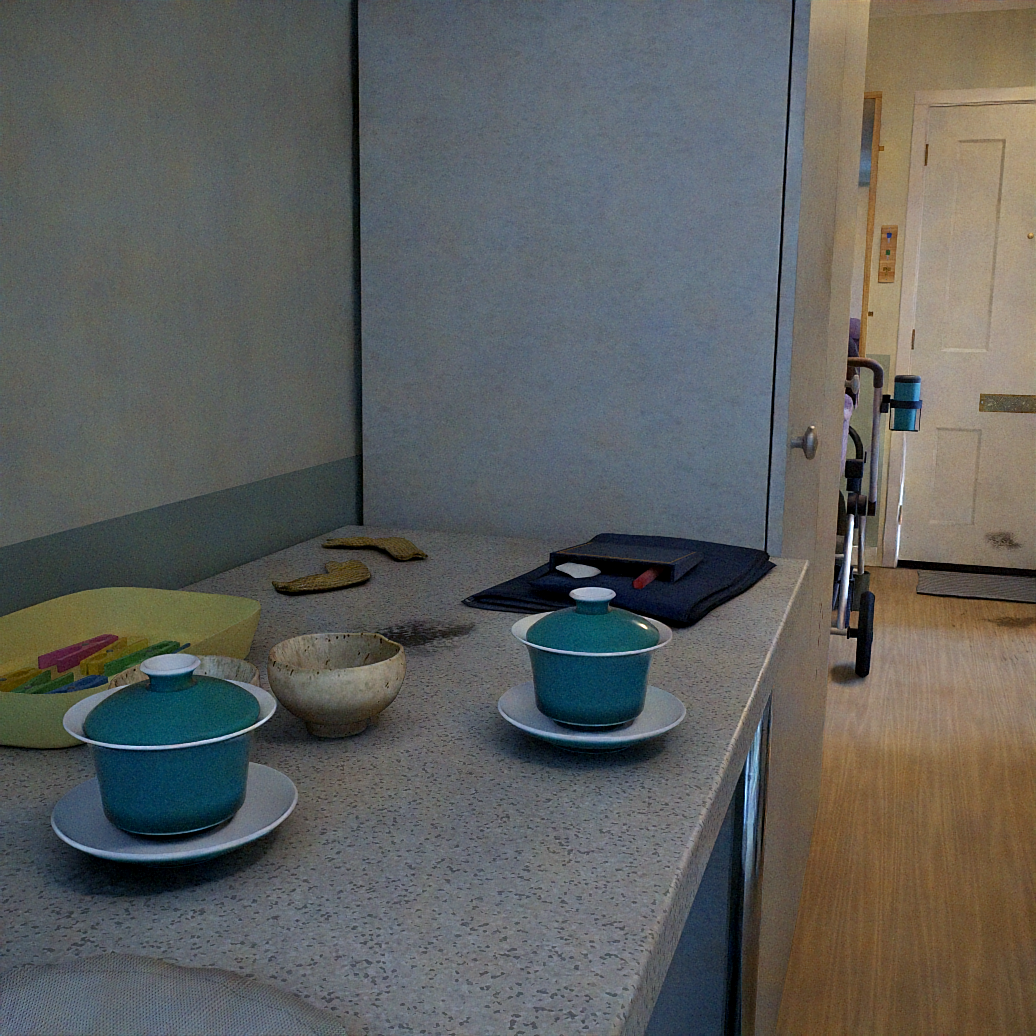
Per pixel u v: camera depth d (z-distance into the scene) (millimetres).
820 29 1388
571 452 1429
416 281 1455
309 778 690
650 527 1414
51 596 997
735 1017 1382
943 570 5434
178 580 1173
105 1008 456
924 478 5382
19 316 939
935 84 5099
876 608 4729
